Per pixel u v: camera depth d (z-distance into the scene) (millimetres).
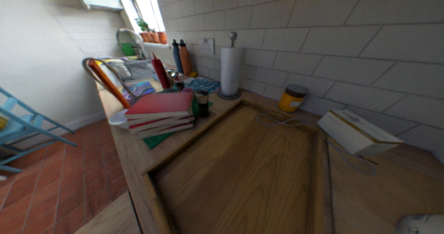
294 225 157
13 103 899
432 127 248
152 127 292
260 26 382
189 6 546
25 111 1069
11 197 805
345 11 250
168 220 151
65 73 1167
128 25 1305
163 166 229
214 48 574
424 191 193
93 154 1118
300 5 293
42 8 931
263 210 171
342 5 249
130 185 205
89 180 915
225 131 315
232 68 405
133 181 211
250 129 323
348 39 268
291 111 393
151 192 172
